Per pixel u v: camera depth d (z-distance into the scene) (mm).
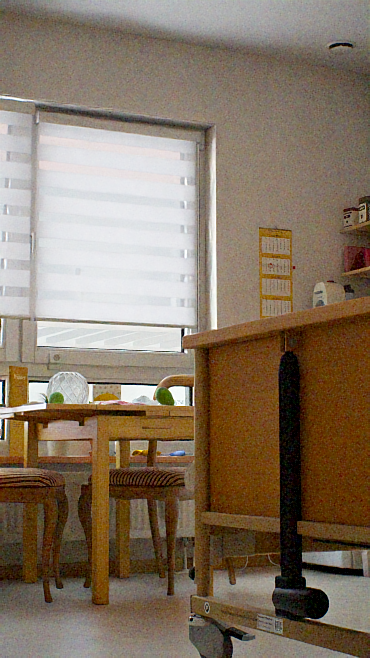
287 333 2676
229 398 2995
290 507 2627
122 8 5436
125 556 5232
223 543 3091
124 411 4533
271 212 6018
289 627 2619
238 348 2964
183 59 5880
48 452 5393
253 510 2856
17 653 3237
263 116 6055
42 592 4692
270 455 2794
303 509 2649
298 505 2633
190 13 5499
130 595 4583
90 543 4870
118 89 5703
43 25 5562
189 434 4529
